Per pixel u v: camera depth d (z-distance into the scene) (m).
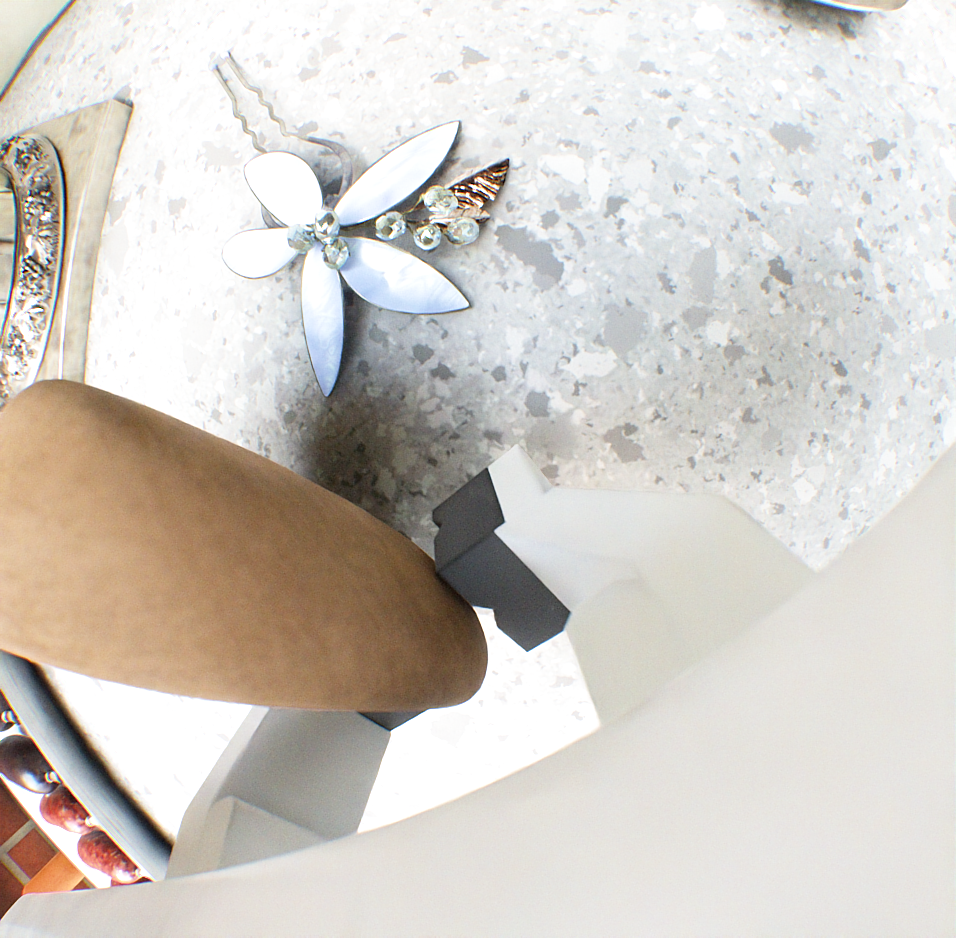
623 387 0.092
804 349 0.081
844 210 0.070
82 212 0.097
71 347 0.112
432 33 0.077
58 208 0.094
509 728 0.119
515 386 0.096
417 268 0.085
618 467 0.096
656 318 0.087
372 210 0.080
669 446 0.093
